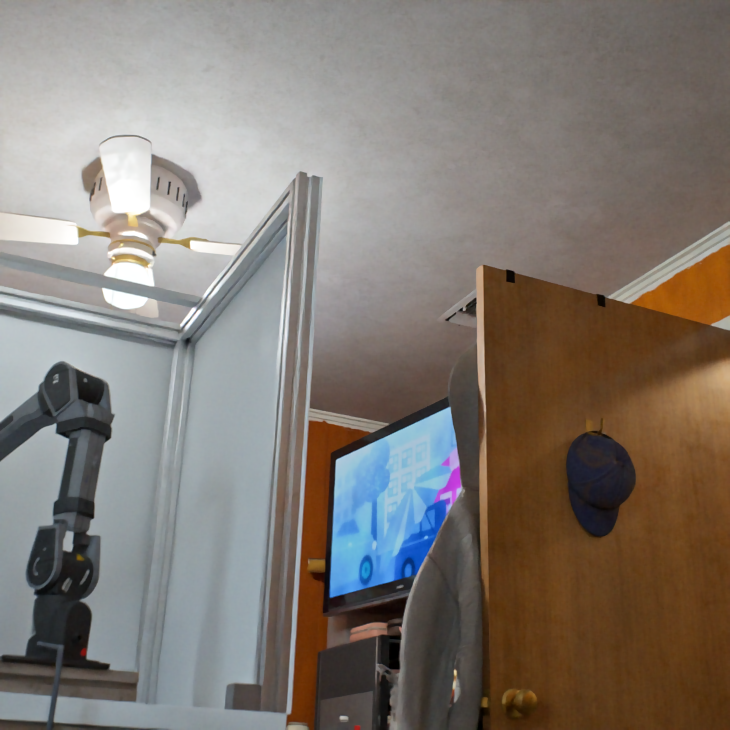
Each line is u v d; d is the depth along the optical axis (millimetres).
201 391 2259
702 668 2576
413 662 2318
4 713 1290
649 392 2854
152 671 2088
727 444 2906
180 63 2601
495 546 2453
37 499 2159
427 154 2923
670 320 2997
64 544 2148
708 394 2949
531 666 2373
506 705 2300
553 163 2941
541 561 2493
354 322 3954
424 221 3256
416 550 3781
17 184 3145
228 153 2954
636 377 2854
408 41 2496
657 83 2604
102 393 1597
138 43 2538
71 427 1512
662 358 2925
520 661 2365
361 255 3472
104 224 3069
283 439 1597
